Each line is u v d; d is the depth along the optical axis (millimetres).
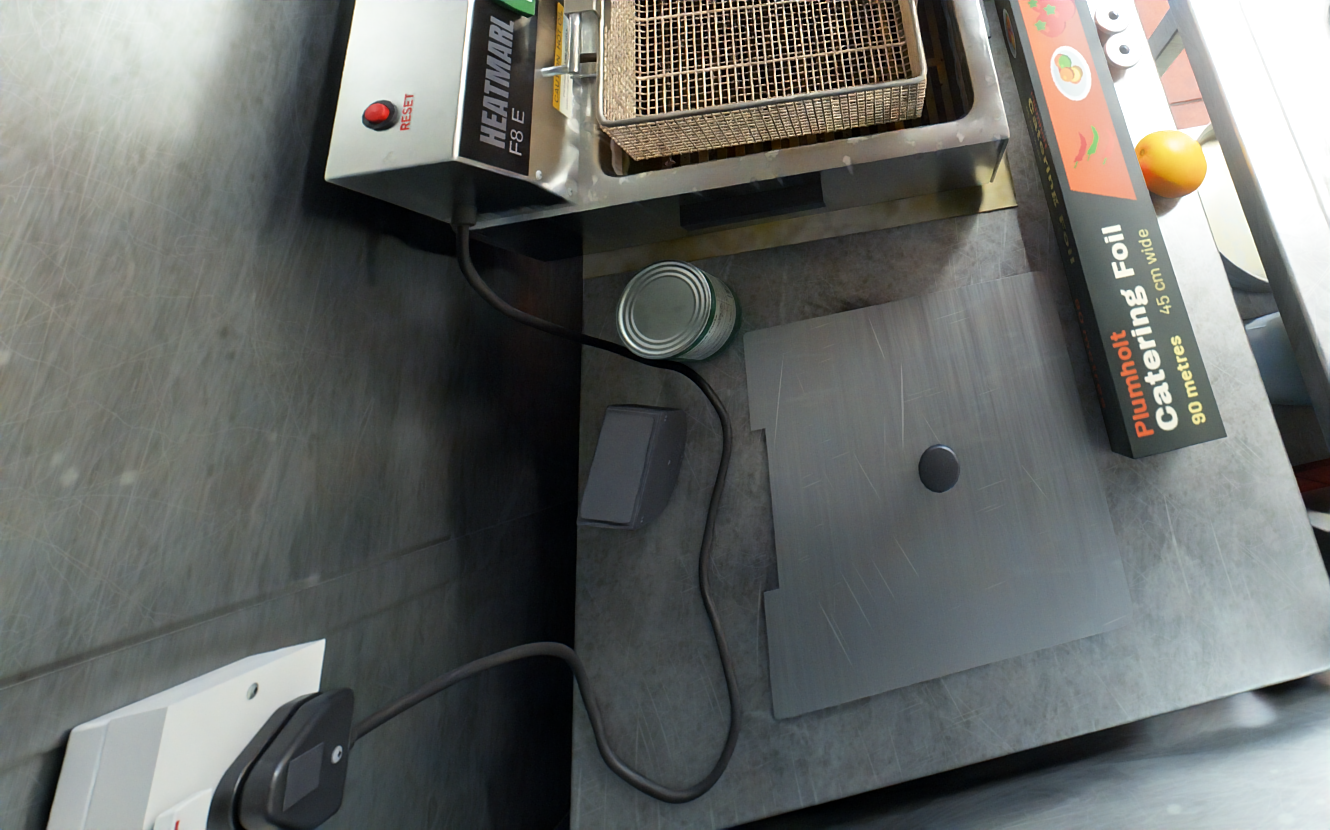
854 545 580
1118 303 602
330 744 335
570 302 782
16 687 275
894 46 651
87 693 297
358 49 442
